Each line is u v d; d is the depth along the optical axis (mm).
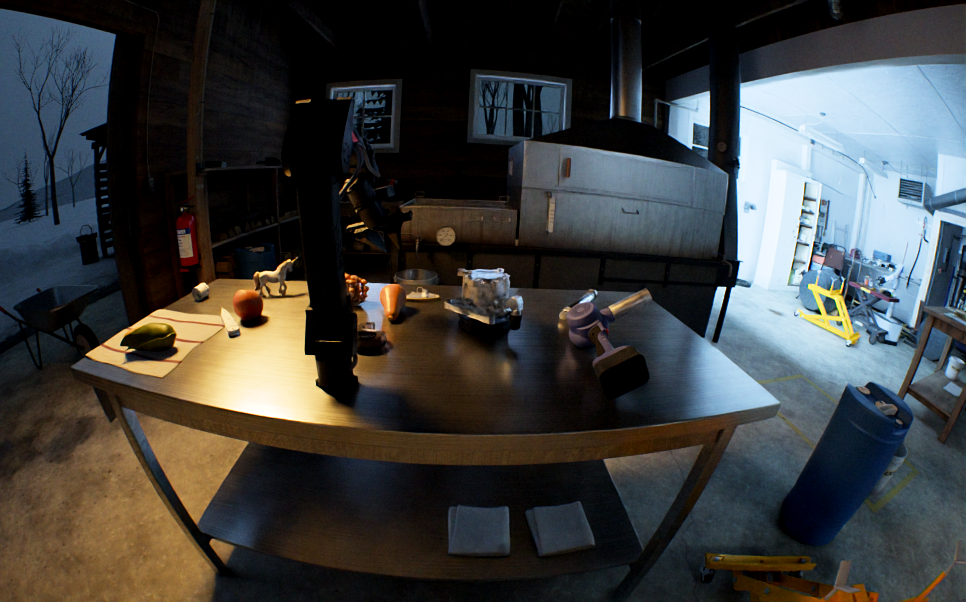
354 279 887
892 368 1920
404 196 4508
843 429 757
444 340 750
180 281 2250
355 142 514
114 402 520
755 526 965
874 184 4240
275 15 2995
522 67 4007
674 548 973
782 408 1712
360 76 3976
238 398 487
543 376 626
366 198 718
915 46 612
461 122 4232
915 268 3307
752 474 1251
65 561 452
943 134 1333
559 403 547
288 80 3752
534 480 1133
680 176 2247
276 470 1059
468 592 880
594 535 890
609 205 2317
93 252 4430
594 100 4151
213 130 2515
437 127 4243
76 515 658
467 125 4246
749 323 3160
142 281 1944
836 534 709
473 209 2294
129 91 1493
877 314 2668
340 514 933
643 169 2233
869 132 2707
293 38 3580
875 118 2219
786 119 3915
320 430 467
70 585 386
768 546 850
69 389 1337
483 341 754
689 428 493
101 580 492
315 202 443
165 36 1561
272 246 2569
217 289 971
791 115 3626
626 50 2186
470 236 2364
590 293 1004
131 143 1620
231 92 2649
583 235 2380
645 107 4169
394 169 4392
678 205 2304
